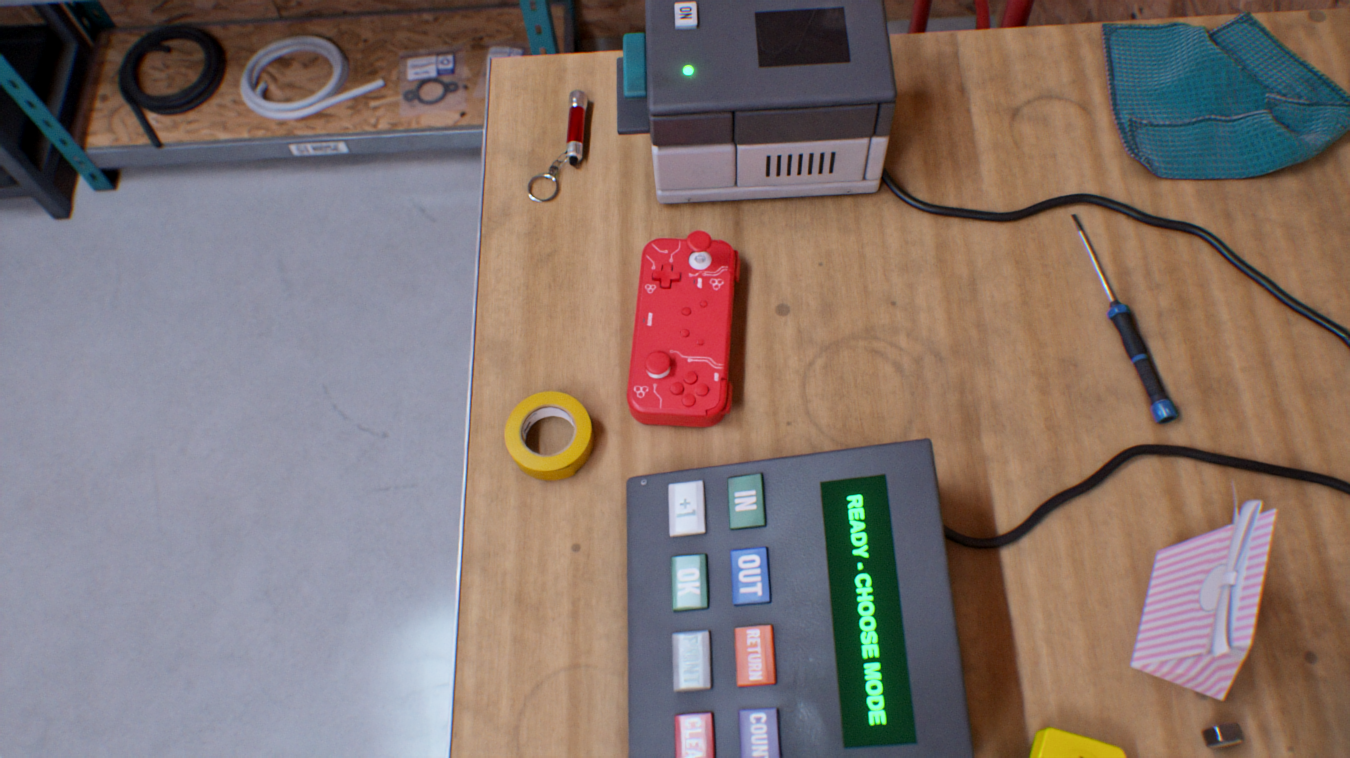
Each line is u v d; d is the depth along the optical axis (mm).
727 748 669
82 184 2079
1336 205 856
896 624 669
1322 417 782
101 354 1916
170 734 1628
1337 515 751
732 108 784
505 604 760
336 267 1964
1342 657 711
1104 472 766
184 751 1617
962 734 633
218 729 1627
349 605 1696
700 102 783
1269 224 852
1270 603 729
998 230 865
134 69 2023
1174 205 865
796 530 712
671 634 708
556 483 796
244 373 1883
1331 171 869
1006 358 817
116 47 2075
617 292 862
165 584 1729
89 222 2040
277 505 1775
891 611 673
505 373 837
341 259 1971
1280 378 797
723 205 891
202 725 1631
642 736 687
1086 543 754
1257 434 780
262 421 1841
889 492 705
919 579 676
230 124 1978
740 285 858
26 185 1950
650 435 808
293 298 1942
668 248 848
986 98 920
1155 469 773
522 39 2022
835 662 671
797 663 677
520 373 836
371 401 1845
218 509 1778
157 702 1650
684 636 701
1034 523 756
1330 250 839
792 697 670
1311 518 752
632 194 901
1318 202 858
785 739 661
